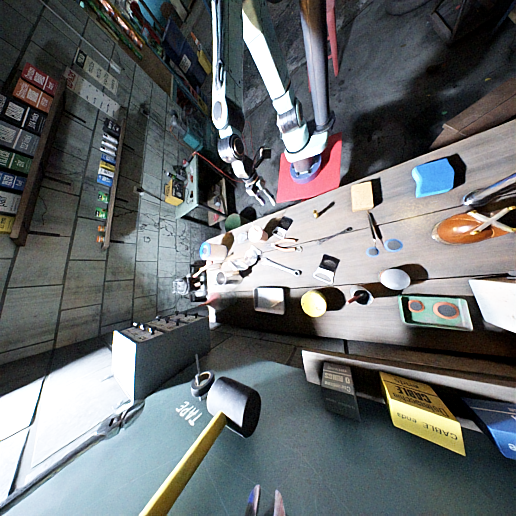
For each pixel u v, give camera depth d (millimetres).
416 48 1020
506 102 611
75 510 149
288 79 323
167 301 1292
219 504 144
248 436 186
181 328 437
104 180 957
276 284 609
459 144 343
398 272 358
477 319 302
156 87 1657
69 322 788
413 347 379
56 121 833
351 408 200
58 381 427
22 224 632
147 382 335
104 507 150
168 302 1298
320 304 445
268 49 258
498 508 118
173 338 410
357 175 1177
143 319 1102
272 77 306
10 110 674
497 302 261
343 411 205
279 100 356
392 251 400
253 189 348
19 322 656
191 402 281
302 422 217
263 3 220
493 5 799
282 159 760
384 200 423
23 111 707
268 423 223
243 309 700
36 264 732
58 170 865
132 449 206
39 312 710
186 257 1569
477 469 142
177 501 149
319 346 457
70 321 792
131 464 187
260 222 696
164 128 1647
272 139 1766
